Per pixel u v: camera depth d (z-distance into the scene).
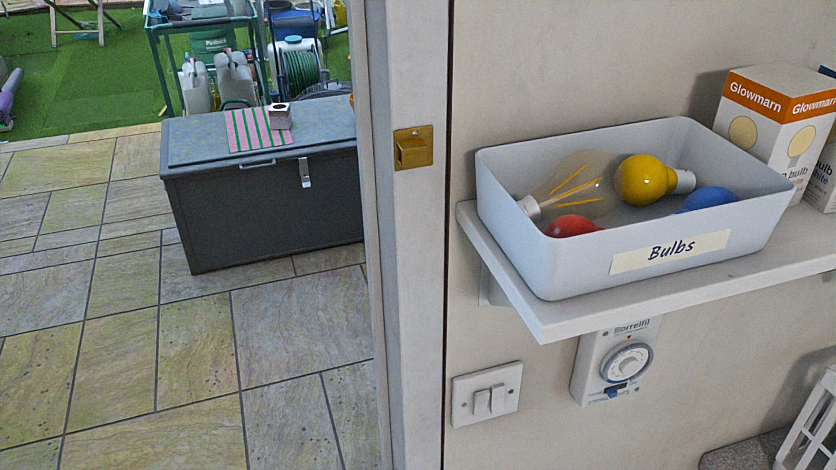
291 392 2.259
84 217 3.210
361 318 2.575
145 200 3.343
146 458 2.039
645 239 0.424
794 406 1.019
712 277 0.461
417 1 0.439
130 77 4.845
